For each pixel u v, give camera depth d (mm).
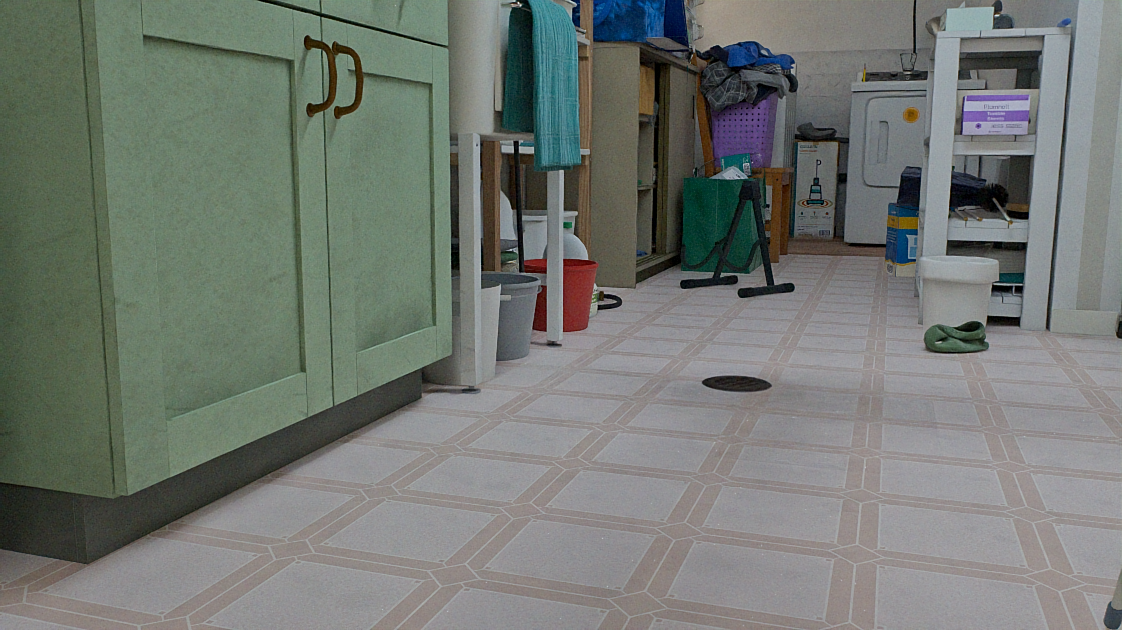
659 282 3836
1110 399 1978
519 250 2576
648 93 3743
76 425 1117
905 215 4028
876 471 1510
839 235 6285
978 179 3946
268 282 1354
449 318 1906
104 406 1099
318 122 1435
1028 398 1982
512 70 1953
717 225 4157
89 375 1099
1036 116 2790
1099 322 2705
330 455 1576
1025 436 1707
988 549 1208
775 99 4720
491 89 1942
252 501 1363
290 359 1415
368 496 1386
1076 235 2698
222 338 1267
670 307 3184
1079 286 2715
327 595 1071
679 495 1397
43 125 1068
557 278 2461
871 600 1066
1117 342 2606
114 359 1087
